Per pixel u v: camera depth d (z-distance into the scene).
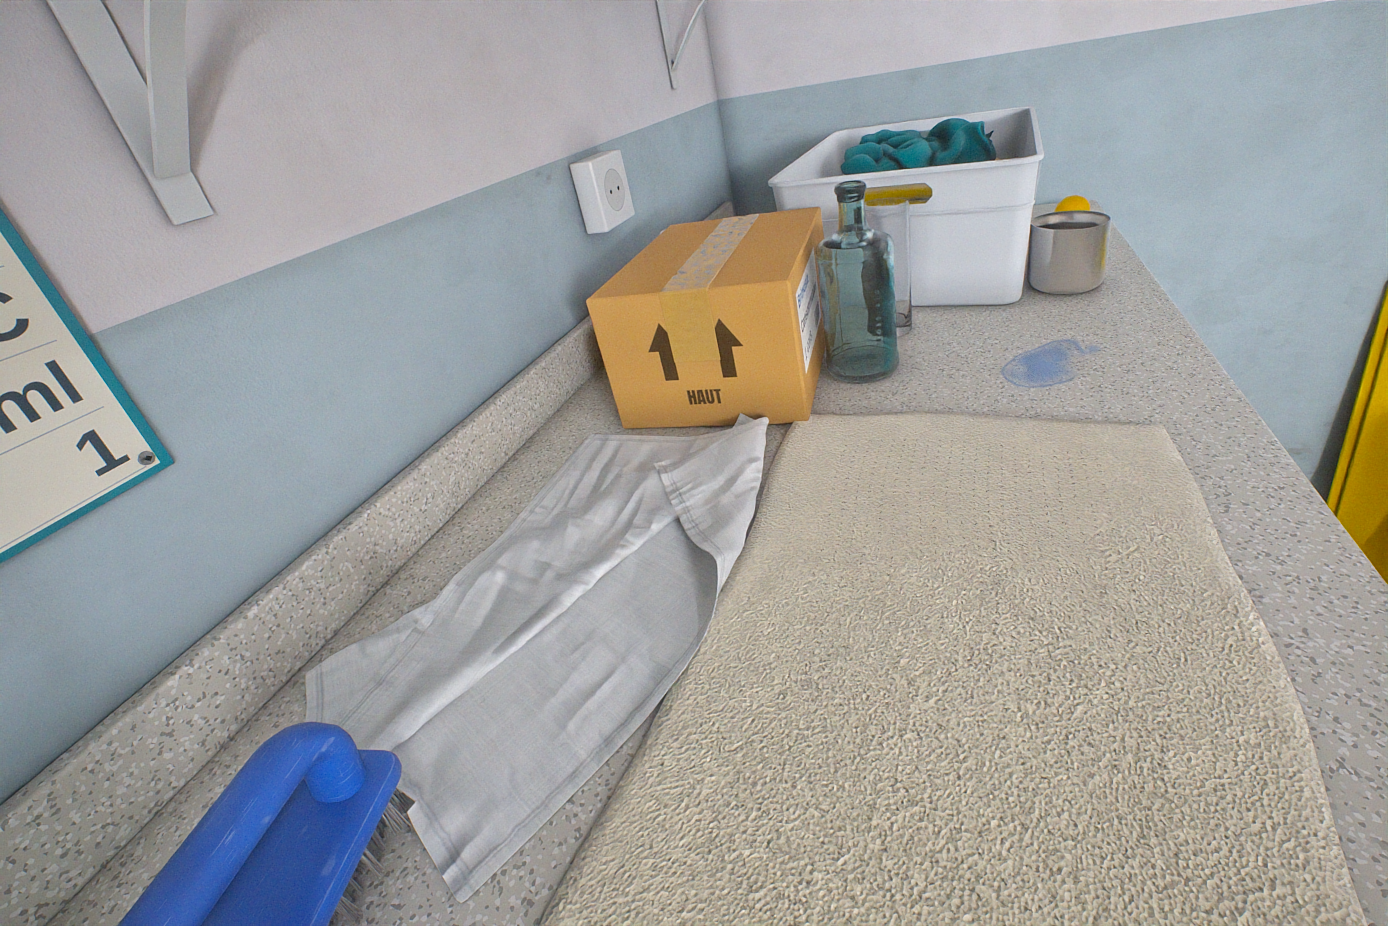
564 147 0.754
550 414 0.700
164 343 0.371
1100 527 0.423
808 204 0.780
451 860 0.307
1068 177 1.141
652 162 0.974
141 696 0.353
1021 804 0.285
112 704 0.349
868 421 0.581
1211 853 0.257
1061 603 0.376
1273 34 0.969
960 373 0.641
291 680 0.426
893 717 0.331
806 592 0.414
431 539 0.540
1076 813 0.279
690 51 1.115
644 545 0.487
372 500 0.494
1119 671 0.333
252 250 0.418
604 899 0.278
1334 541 0.387
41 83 0.321
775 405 0.597
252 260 0.418
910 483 0.496
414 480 0.523
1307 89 0.989
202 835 0.249
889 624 0.383
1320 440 1.236
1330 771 0.280
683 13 1.085
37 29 0.320
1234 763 0.285
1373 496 1.210
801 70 1.180
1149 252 1.162
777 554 0.449
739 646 0.385
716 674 0.370
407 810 0.334
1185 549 0.394
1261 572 0.377
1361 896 0.242
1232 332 1.187
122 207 0.353
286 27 0.439
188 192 0.379
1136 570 0.387
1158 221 1.134
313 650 0.441
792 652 0.376
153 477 0.366
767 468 0.551
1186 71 1.021
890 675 0.352
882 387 0.642
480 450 0.596
